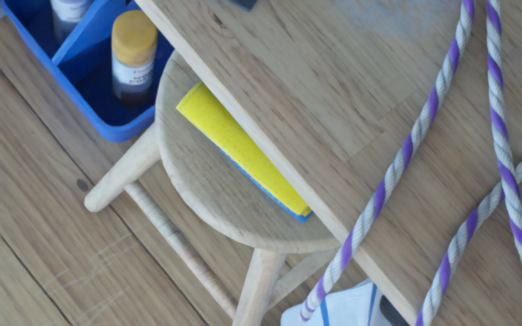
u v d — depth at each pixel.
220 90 0.875
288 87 0.875
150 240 1.596
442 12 0.906
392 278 0.843
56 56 1.520
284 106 0.870
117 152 1.625
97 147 1.624
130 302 1.569
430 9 0.906
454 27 0.904
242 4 0.884
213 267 1.595
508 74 0.898
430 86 0.888
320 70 0.881
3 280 1.558
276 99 0.871
